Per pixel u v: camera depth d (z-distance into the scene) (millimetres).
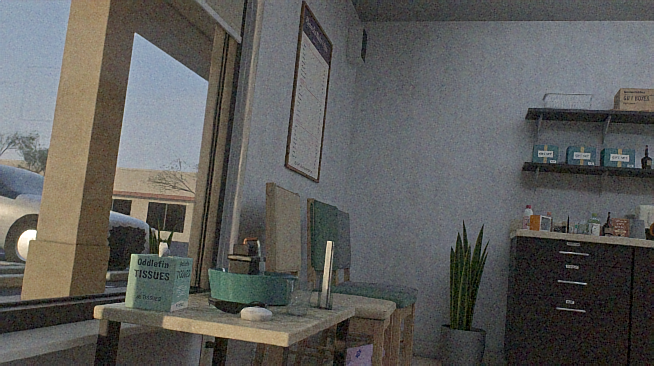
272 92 2652
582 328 3250
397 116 4220
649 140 3781
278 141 2778
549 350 3279
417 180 4126
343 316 1729
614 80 3880
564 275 3308
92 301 1620
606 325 3222
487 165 4018
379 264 4119
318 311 1667
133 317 1307
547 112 3756
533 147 3811
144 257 1375
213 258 2355
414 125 4180
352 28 3992
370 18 4303
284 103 2823
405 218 4113
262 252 2673
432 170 4108
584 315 3256
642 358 3158
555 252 3335
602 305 3240
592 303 3253
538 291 3331
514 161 3976
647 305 3184
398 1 3965
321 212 2933
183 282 1422
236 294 1657
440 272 4007
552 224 3670
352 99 4288
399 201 4139
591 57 3935
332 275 3186
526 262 3367
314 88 3284
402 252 4089
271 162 2705
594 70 3920
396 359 2636
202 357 2136
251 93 2446
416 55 4241
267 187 2285
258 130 2518
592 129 3876
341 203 4179
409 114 4199
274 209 2270
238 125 2373
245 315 1353
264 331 1228
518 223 3902
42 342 1255
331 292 2765
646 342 3163
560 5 3781
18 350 1175
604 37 3930
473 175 4033
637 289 3206
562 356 3258
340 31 3795
